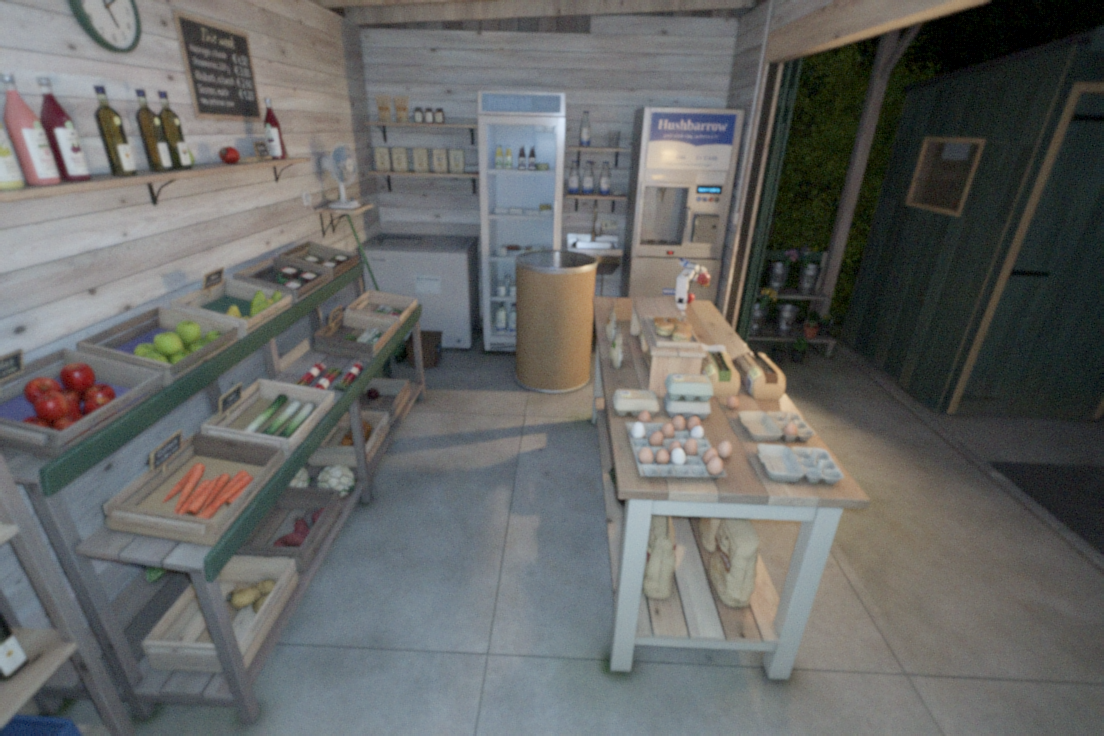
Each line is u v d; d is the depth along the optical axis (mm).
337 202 3487
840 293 5216
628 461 1605
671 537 1806
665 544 1781
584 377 3872
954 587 2239
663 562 1829
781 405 1960
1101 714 1758
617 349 2192
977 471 3023
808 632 2019
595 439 3233
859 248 5003
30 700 1642
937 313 3696
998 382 3545
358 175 4101
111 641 1522
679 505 1558
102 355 1660
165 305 2158
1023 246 3173
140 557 1384
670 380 1813
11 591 1586
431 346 4034
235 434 1780
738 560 1792
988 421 3573
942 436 3381
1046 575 2314
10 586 1582
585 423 3405
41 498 1309
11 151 1421
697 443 1681
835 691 1808
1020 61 3090
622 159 4323
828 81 5000
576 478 2869
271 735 1633
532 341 3666
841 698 1786
